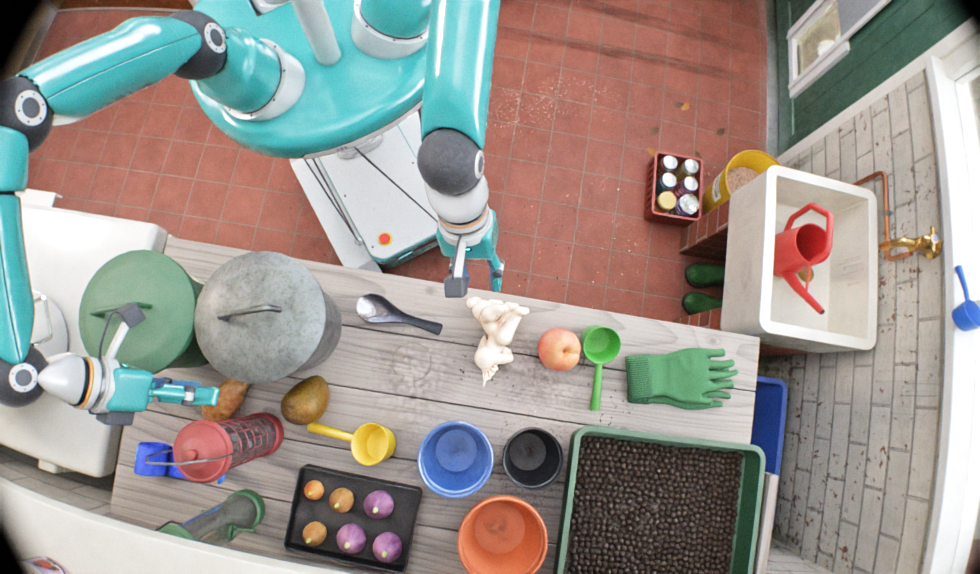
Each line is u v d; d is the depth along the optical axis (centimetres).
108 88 52.4
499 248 184.0
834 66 166.7
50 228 89.7
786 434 157.7
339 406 86.5
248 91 77.6
